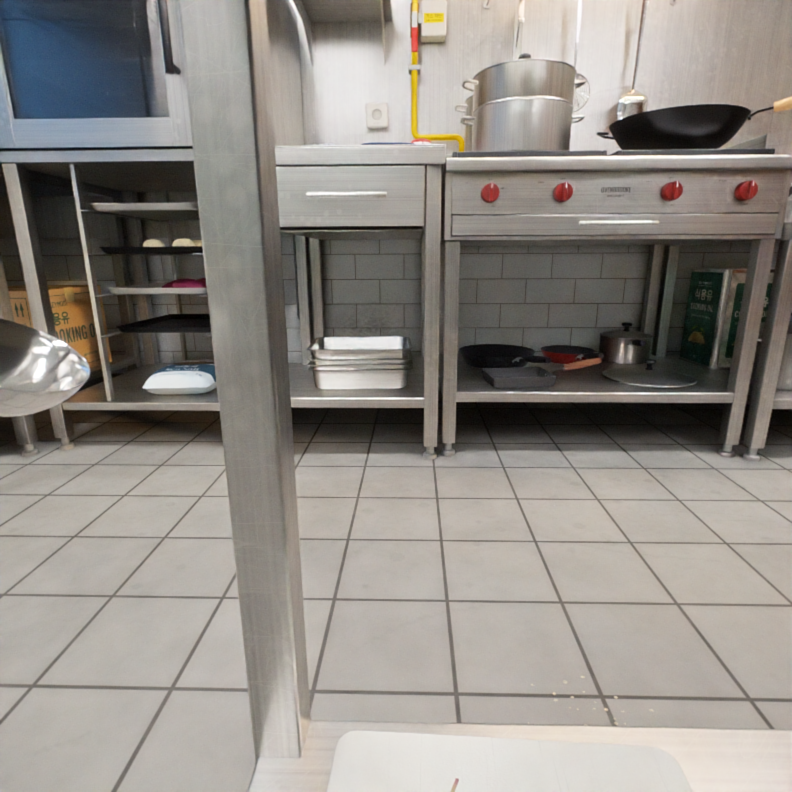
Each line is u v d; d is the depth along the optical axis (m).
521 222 1.367
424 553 1.048
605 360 1.943
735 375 1.483
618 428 1.807
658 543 1.080
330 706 0.691
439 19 1.802
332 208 1.338
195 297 2.147
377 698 0.703
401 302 2.129
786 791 0.390
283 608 0.380
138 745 0.637
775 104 1.326
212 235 0.311
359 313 2.146
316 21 1.860
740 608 0.880
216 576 0.975
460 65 1.891
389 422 1.884
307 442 1.683
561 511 1.218
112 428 1.832
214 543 1.088
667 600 0.901
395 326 2.156
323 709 0.687
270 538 0.365
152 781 0.593
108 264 2.121
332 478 1.407
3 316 1.458
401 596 0.915
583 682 0.728
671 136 1.374
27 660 0.773
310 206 1.338
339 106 1.938
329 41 1.882
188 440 1.707
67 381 0.267
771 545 1.071
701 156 1.286
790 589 0.929
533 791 0.376
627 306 2.108
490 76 1.373
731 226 1.355
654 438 1.705
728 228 1.357
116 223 2.012
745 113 1.351
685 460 1.520
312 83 1.920
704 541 1.087
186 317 1.976
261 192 0.305
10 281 2.150
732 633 0.821
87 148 1.386
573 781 0.383
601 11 1.834
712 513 1.206
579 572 0.982
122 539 1.106
